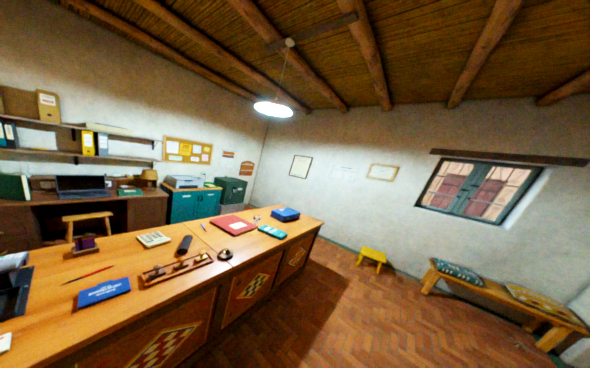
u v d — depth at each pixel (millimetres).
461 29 1023
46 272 608
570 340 1381
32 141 1557
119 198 1721
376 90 1776
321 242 2757
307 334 1238
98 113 1785
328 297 1620
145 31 1558
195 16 1272
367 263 2349
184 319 736
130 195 1798
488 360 1268
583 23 878
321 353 1127
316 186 2999
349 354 1149
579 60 1100
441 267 1792
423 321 1525
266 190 3780
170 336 712
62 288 559
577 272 1476
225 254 837
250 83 2317
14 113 1437
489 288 1632
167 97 2161
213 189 2656
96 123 1741
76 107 1665
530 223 1611
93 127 1641
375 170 2390
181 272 699
